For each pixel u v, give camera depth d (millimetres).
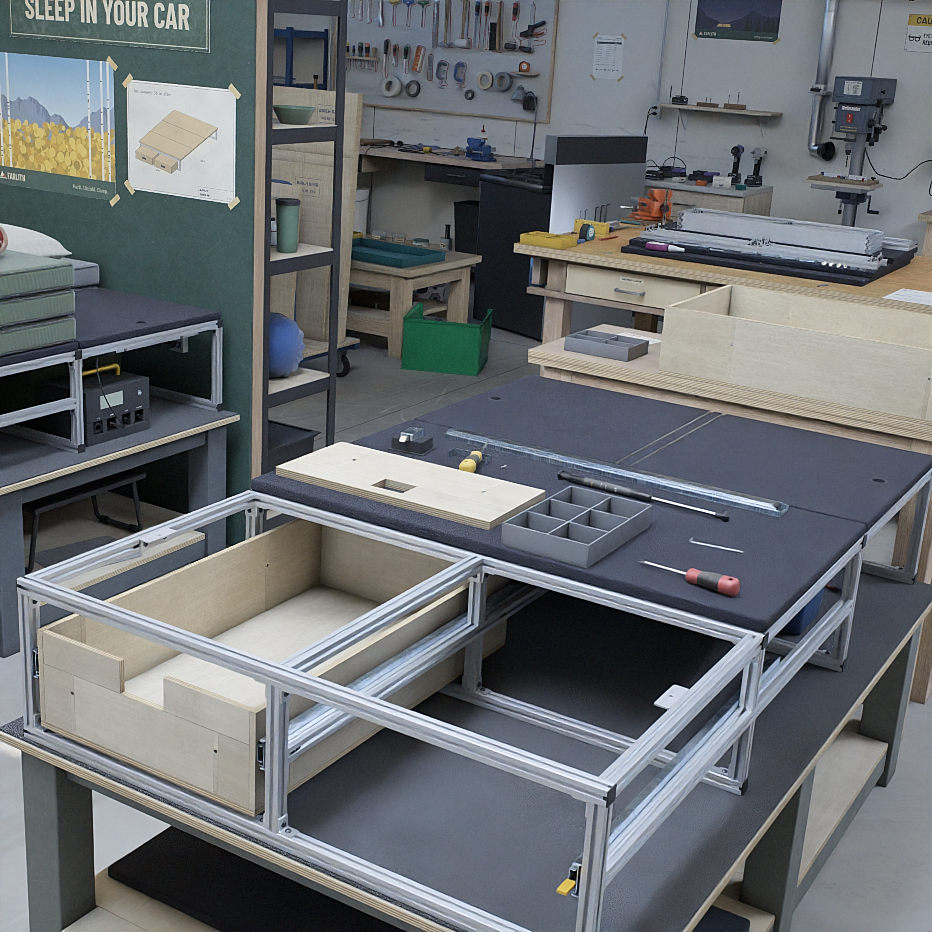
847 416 3433
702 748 2183
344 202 6673
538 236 5794
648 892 2083
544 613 3057
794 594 2397
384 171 10279
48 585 2303
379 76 10074
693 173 8755
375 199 10381
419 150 9518
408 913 2008
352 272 7502
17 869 2898
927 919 2919
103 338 3932
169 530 2574
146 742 2241
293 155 6784
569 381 3851
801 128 8570
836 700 2734
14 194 4817
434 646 2483
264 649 2690
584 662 2831
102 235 4639
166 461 4734
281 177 6823
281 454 4770
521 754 1860
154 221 4499
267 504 2788
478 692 2617
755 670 2294
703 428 3379
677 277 5470
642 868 2142
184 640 2135
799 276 5337
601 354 3828
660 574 2444
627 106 9141
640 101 9085
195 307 4391
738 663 2181
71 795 2472
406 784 2337
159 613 2569
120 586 4180
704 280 5360
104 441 4057
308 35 10055
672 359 3652
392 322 7440
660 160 9109
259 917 2557
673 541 2608
